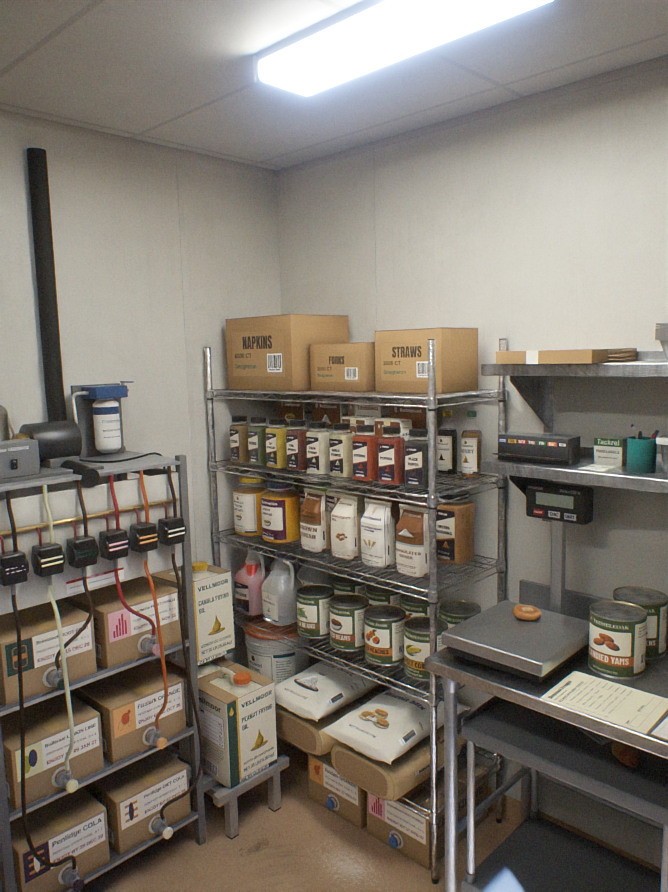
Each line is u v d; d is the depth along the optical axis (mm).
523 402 2529
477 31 1896
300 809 2866
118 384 2689
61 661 2226
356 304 3032
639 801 1791
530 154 2408
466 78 2223
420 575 2446
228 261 3128
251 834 2724
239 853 2622
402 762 2509
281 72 1956
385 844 2651
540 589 2525
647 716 1804
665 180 2119
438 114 2557
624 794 1818
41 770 2204
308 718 2722
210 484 3146
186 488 2505
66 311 2614
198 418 3074
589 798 2430
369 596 2881
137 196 2787
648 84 2123
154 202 2843
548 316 2427
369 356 2634
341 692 2824
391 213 2848
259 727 2766
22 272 2489
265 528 2963
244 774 2729
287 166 3218
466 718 2173
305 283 3234
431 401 2225
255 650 3082
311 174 3133
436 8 1607
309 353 2851
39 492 2590
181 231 2941
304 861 2572
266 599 3011
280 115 2527
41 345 2556
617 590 2239
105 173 2684
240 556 3301
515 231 2478
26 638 2140
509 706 2268
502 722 2173
